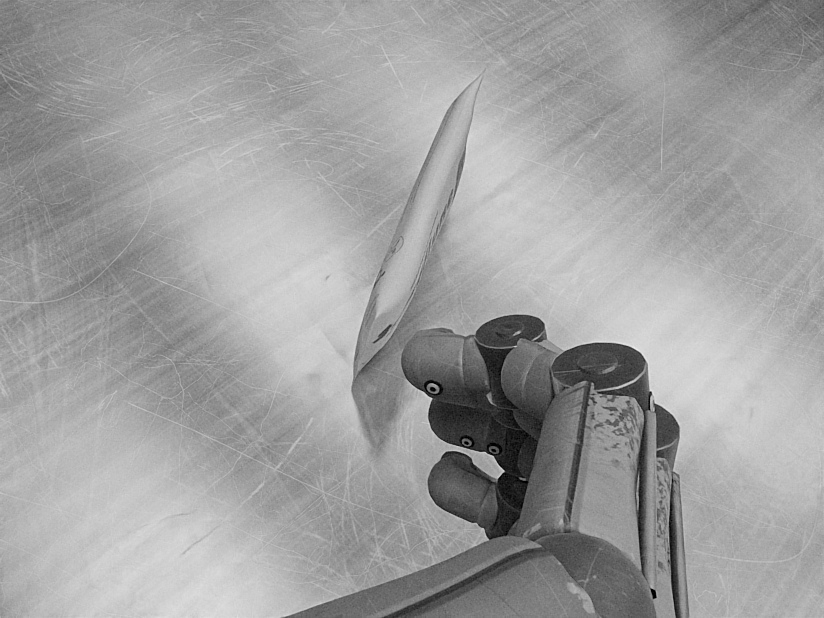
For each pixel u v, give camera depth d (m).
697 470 0.276
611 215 0.349
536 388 0.096
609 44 0.431
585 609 0.054
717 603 0.248
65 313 0.281
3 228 0.300
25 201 0.310
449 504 0.148
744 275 0.338
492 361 0.105
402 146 0.359
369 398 0.276
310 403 0.272
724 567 0.256
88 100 0.350
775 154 0.391
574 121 0.386
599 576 0.058
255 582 0.233
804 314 0.328
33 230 0.302
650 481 0.076
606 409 0.082
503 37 0.422
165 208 0.317
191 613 0.226
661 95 0.409
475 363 0.107
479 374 0.107
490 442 0.141
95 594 0.225
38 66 0.359
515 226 0.337
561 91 0.400
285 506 0.249
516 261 0.325
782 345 0.316
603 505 0.068
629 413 0.083
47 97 0.347
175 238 0.309
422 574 0.060
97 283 0.291
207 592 0.230
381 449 0.265
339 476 0.257
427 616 0.053
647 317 0.316
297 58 0.387
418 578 0.059
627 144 0.381
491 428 0.141
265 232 0.317
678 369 0.302
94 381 0.266
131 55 0.372
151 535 0.238
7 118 0.336
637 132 0.388
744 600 0.250
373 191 0.339
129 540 0.236
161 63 0.371
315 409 0.271
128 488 0.246
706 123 0.399
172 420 0.261
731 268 0.339
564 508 0.066
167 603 0.227
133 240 0.305
